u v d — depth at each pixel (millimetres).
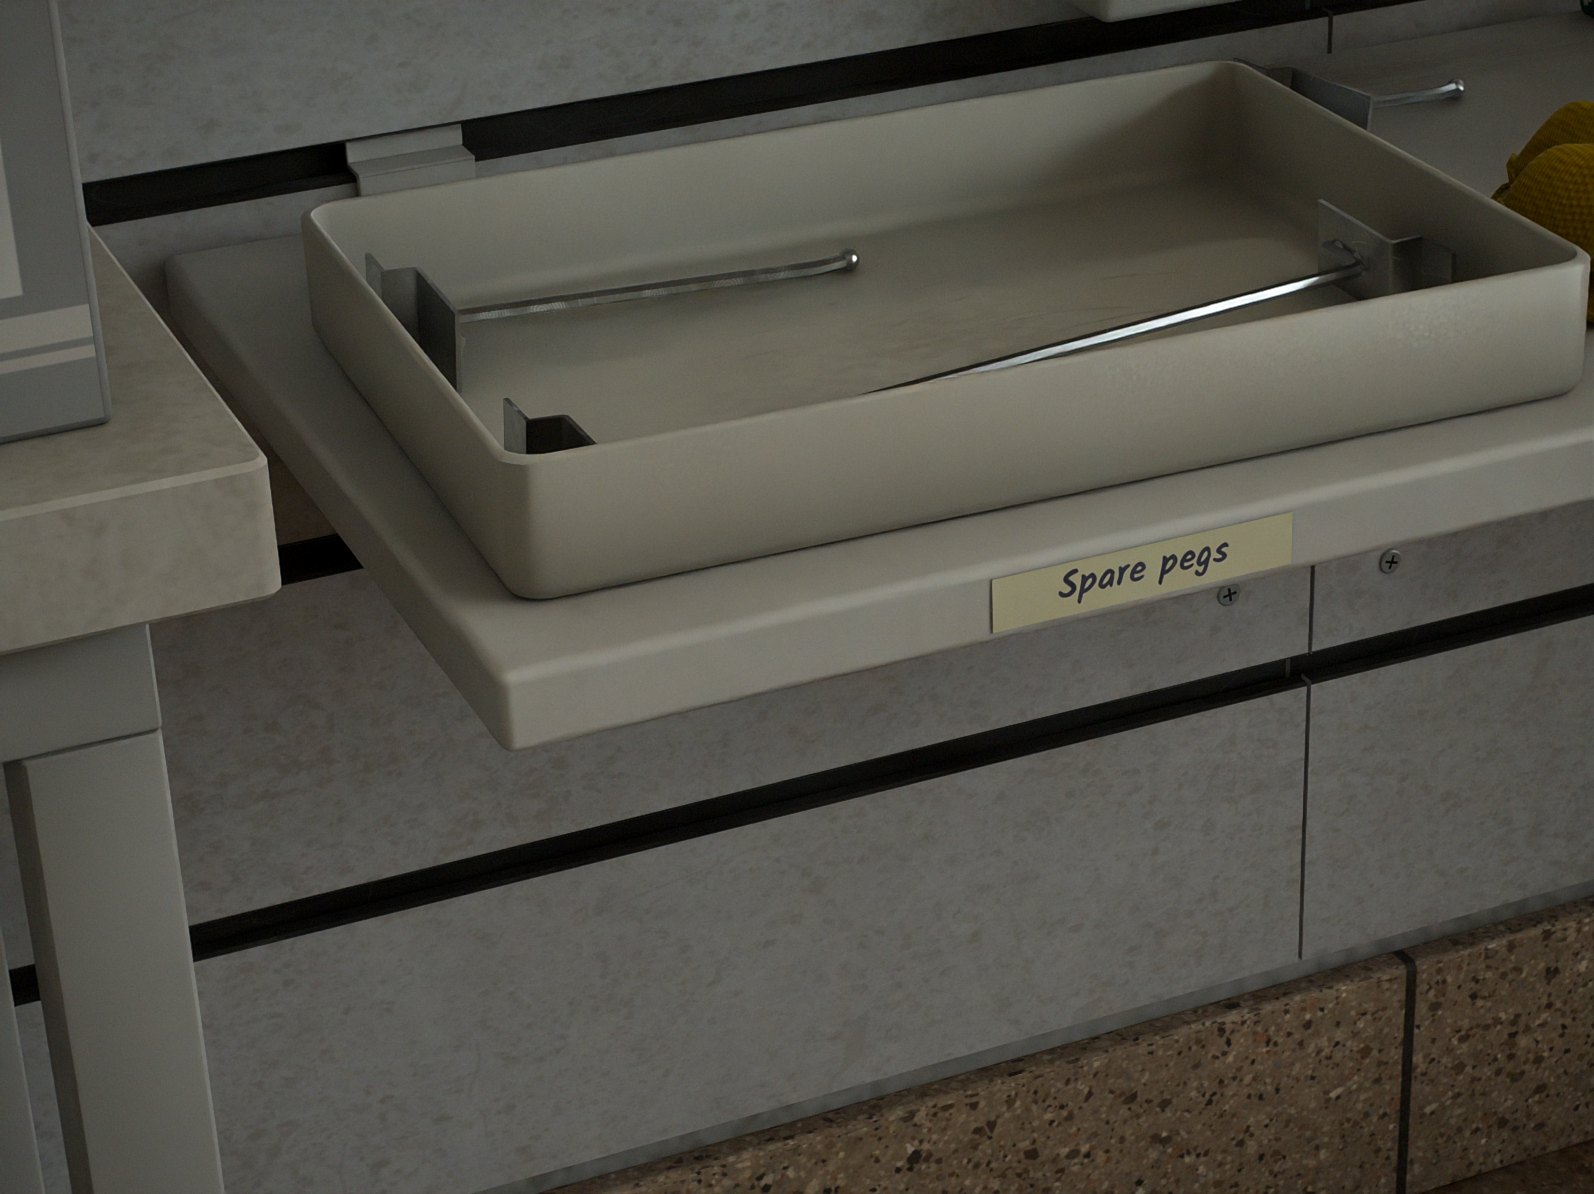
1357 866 1119
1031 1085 1110
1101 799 1064
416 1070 1000
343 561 929
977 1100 1103
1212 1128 1151
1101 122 865
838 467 681
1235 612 1056
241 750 934
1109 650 1042
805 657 670
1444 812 1125
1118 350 696
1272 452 721
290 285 840
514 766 972
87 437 563
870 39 926
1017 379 689
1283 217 848
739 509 677
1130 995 1101
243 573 557
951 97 943
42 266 551
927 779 1033
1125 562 692
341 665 936
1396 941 1167
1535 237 750
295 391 777
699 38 905
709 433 667
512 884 988
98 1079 608
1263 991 1146
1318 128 834
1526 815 1141
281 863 954
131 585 550
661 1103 1041
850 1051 1063
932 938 1059
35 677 572
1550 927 1178
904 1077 1103
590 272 827
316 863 958
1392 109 932
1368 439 729
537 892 992
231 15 851
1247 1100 1152
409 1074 1000
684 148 825
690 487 671
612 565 671
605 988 1016
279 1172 995
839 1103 1096
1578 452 729
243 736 933
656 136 911
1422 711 1103
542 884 992
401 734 953
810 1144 1082
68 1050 604
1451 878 1138
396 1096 1001
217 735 930
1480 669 1106
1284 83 906
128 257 865
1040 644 1030
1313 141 837
